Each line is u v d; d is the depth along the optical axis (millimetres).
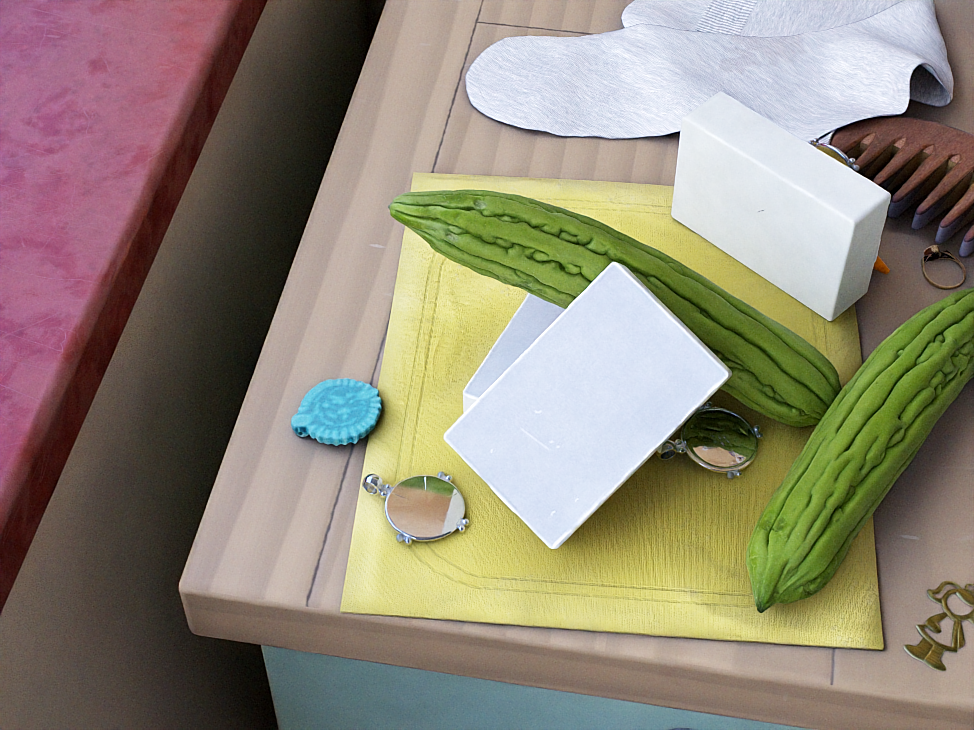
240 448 638
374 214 725
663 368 573
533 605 586
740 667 572
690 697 589
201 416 819
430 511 610
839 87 771
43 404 589
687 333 571
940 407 614
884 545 605
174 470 785
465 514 612
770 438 635
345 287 695
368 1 1077
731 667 572
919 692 564
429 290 690
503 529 608
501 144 755
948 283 694
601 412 578
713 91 761
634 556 599
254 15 778
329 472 630
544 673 594
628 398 576
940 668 569
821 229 647
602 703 673
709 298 611
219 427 854
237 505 620
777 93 770
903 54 750
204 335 806
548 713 687
